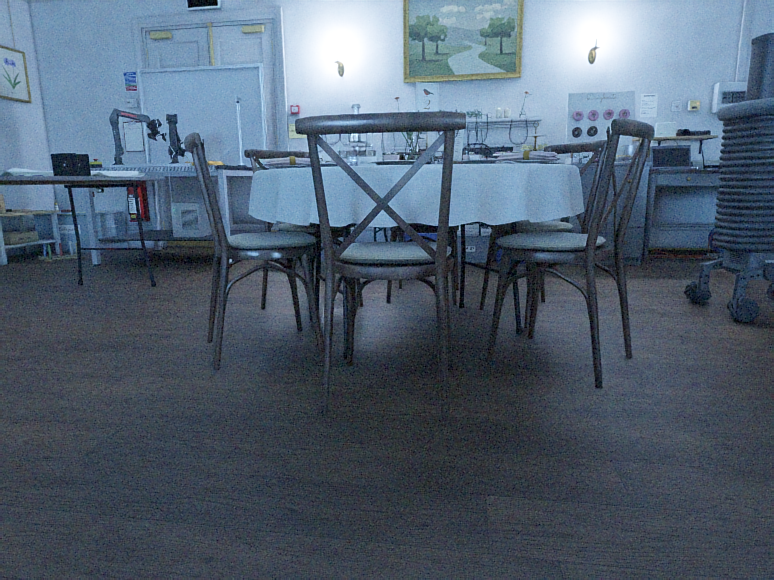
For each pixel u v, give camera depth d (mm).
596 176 2477
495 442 1399
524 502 1138
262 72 4970
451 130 1364
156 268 4375
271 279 3797
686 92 4663
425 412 1586
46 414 1613
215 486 1216
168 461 1329
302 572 944
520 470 1263
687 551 982
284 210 1823
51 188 5854
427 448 1373
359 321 2625
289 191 1814
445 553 986
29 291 3502
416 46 4938
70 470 1294
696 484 1194
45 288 3596
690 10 4533
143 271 4234
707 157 4738
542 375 1868
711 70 4597
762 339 2237
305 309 2889
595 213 1668
